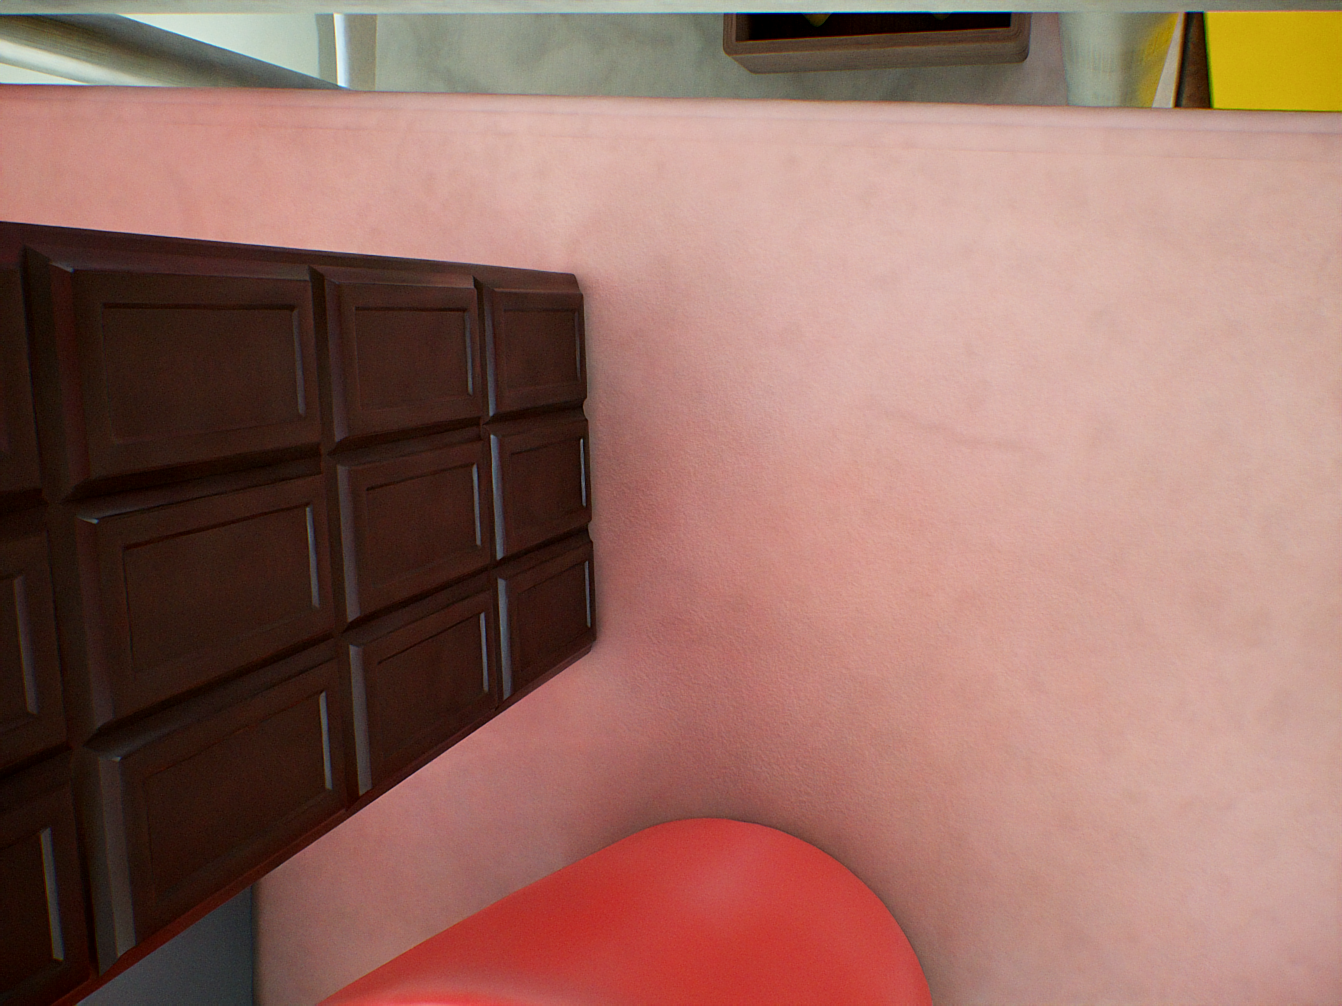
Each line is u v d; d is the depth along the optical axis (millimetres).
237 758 133
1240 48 877
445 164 234
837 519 218
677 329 223
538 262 230
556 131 226
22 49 559
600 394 230
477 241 234
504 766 247
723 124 216
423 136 235
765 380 219
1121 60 384
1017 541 208
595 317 228
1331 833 198
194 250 128
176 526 123
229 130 249
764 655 226
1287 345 190
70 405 111
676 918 171
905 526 214
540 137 227
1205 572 199
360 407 155
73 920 111
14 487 104
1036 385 203
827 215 211
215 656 128
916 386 210
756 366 219
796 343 216
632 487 230
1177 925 208
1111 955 212
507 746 247
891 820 222
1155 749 205
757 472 221
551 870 247
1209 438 196
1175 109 197
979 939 219
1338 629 193
